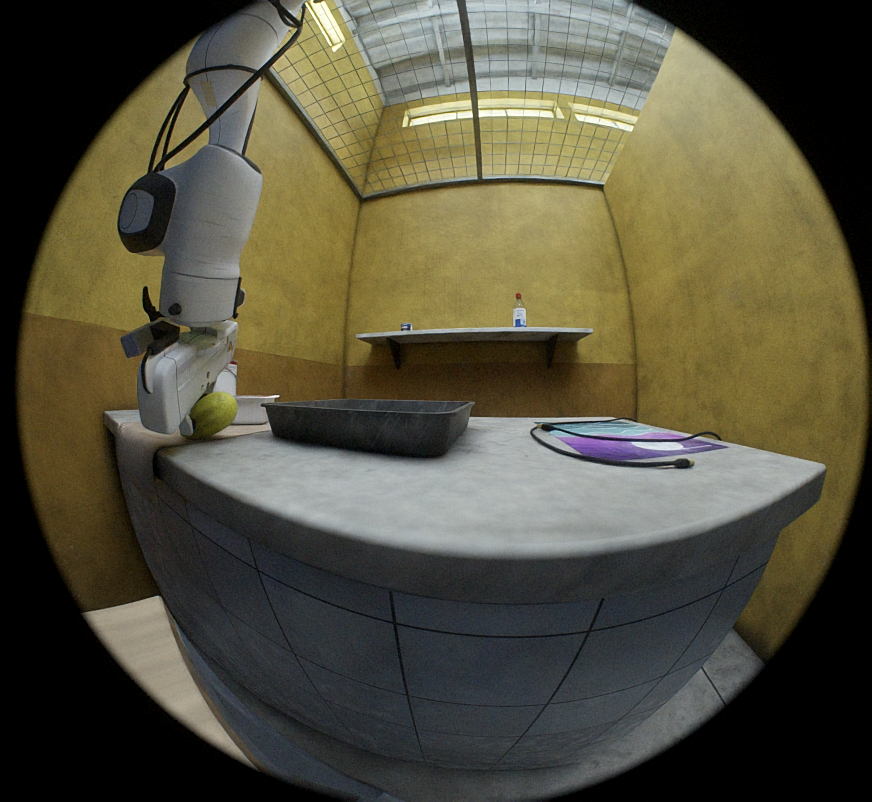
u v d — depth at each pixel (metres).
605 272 1.326
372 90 1.367
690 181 0.521
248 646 0.172
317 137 0.950
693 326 0.762
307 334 1.239
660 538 0.076
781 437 0.301
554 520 0.110
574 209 1.360
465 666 0.118
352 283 1.641
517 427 0.430
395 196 1.605
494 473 0.191
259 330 0.901
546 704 0.101
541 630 0.110
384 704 0.130
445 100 1.562
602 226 1.323
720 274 0.544
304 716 0.166
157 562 0.240
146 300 0.140
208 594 0.183
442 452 0.241
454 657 0.120
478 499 0.143
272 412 0.284
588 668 0.099
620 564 0.079
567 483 0.159
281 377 1.053
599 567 0.081
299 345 1.178
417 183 1.575
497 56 1.194
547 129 1.381
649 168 0.749
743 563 0.076
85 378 0.203
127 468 0.171
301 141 0.860
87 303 0.183
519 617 0.114
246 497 0.118
